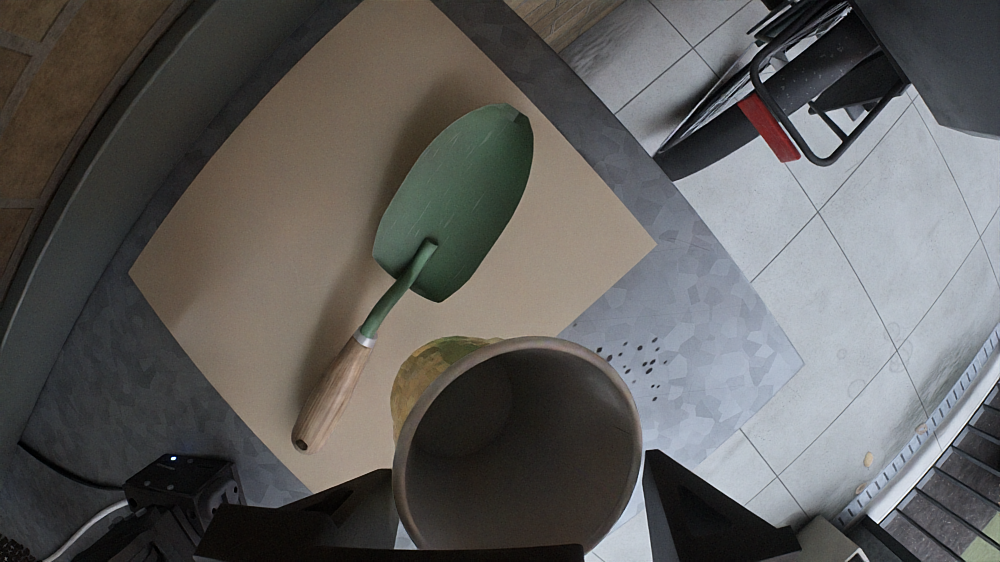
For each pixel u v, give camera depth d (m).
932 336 1.226
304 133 0.319
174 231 0.326
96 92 0.214
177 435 0.349
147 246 0.327
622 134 0.326
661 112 1.137
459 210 0.314
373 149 0.322
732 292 0.340
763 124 0.447
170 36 0.225
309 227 0.328
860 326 1.215
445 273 0.321
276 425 0.346
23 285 0.241
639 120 1.139
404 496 0.108
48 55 0.162
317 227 0.328
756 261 1.186
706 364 0.347
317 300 0.334
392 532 0.126
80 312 0.334
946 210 1.176
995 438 1.048
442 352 0.157
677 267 0.337
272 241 0.328
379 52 0.313
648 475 0.128
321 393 0.306
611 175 0.329
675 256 0.337
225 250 0.328
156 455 0.352
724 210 1.169
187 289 0.331
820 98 0.701
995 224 1.184
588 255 0.333
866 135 1.146
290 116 0.318
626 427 0.140
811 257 1.187
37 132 0.190
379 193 0.326
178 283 0.331
